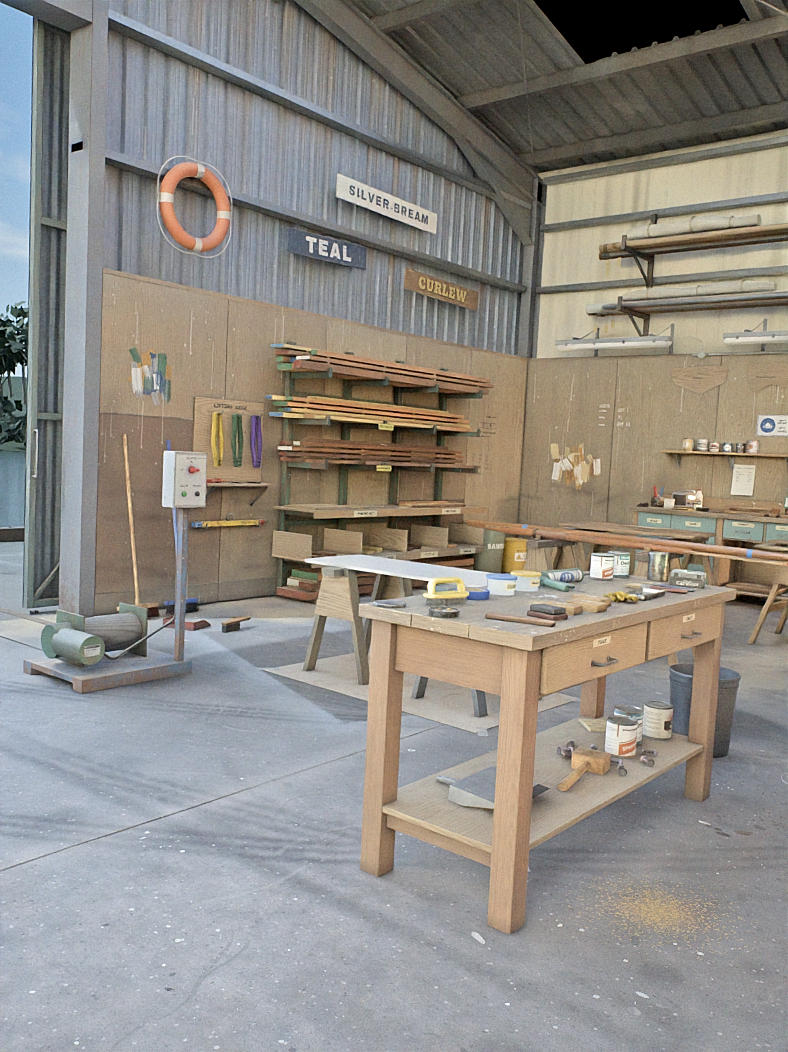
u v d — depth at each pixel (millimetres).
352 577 5061
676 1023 2119
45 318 6494
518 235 10499
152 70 6757
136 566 6529
